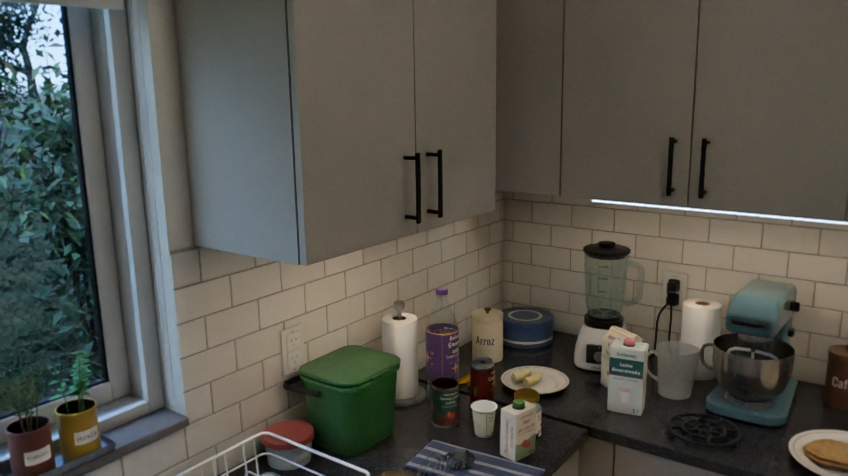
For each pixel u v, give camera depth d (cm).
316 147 131.6
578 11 195.9
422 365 229.2
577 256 246.4
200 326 155.8
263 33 128.5
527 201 254.1
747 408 186.0
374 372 171.8
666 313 231.3
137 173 147.6
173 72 143.8
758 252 211.2
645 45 186.9
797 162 170.6
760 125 174.0
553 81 204.0
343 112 136.4
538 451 173.3
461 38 166.2
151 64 140.0
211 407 160.7
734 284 217.0
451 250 234.8
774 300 181.4
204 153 144.6
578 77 199.3
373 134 144.3
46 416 144.0
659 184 191.3
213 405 161.2
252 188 137.8
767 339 184.0
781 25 167.3
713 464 167.5
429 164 161.4
